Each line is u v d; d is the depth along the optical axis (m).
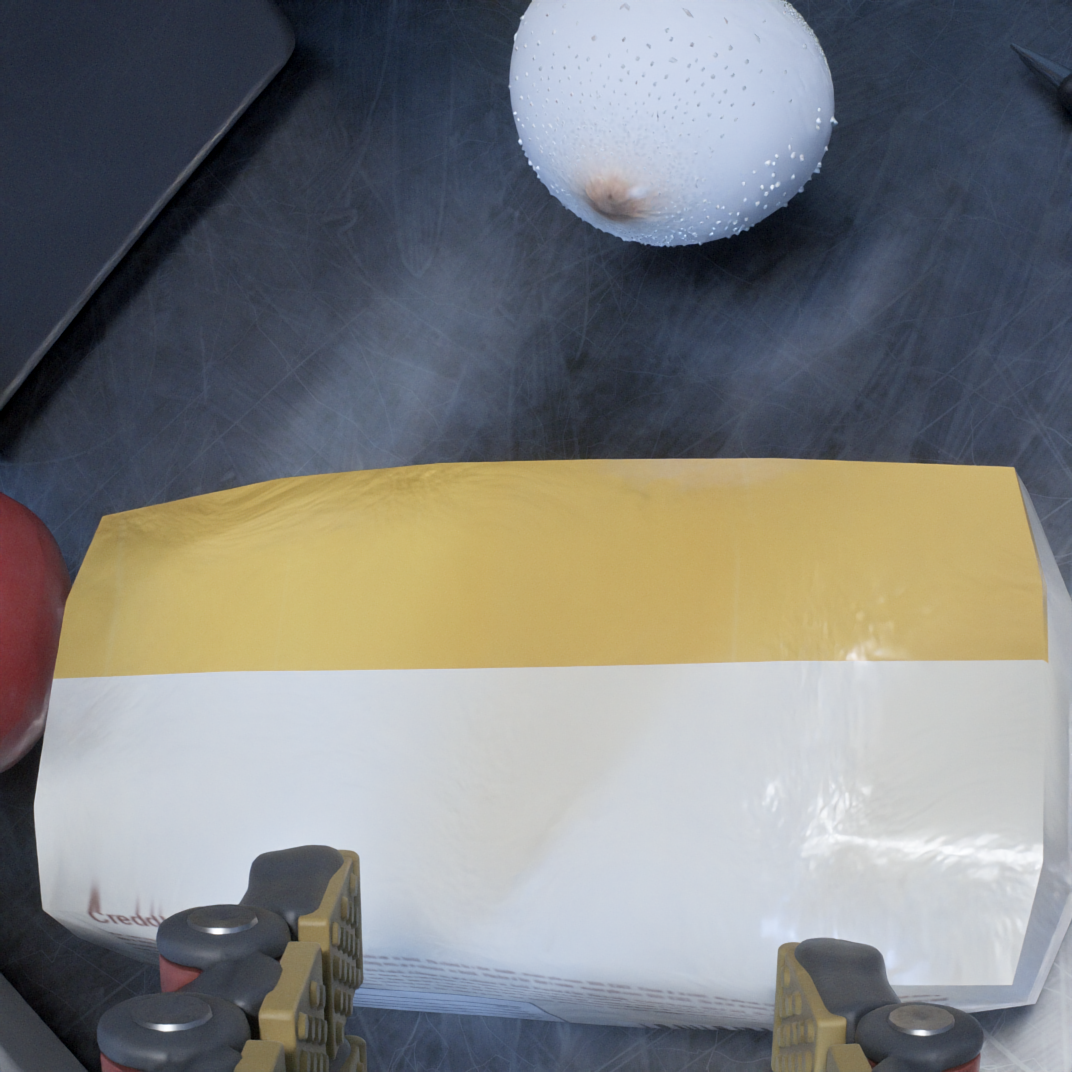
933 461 0.346
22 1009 0.352
